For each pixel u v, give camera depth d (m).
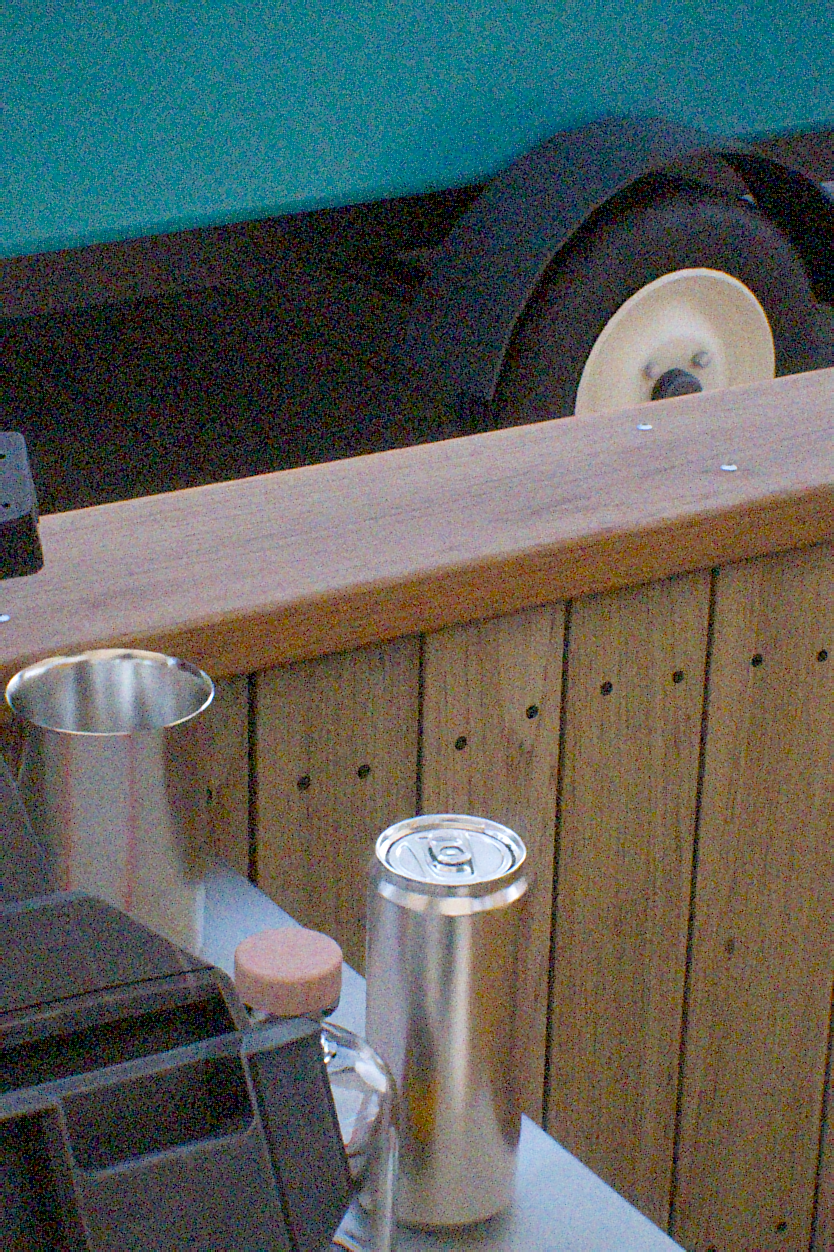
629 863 1.521
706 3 3.936
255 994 0.877
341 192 3.683
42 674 1.192
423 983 0.980
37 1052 0.654
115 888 1.159
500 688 1.430
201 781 1.171
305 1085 0.620
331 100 3.625
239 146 3.567
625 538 1.414
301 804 1.385
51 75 3.380
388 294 4.390
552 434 1.540
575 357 3.752
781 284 3.928
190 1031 0.679
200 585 1.328
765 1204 1.678
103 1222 0.574
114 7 3.399
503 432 1.541
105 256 3.682
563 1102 1.557
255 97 3.557
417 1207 1.015
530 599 1.394
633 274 3.763
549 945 1.519
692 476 1.482
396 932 0.978
